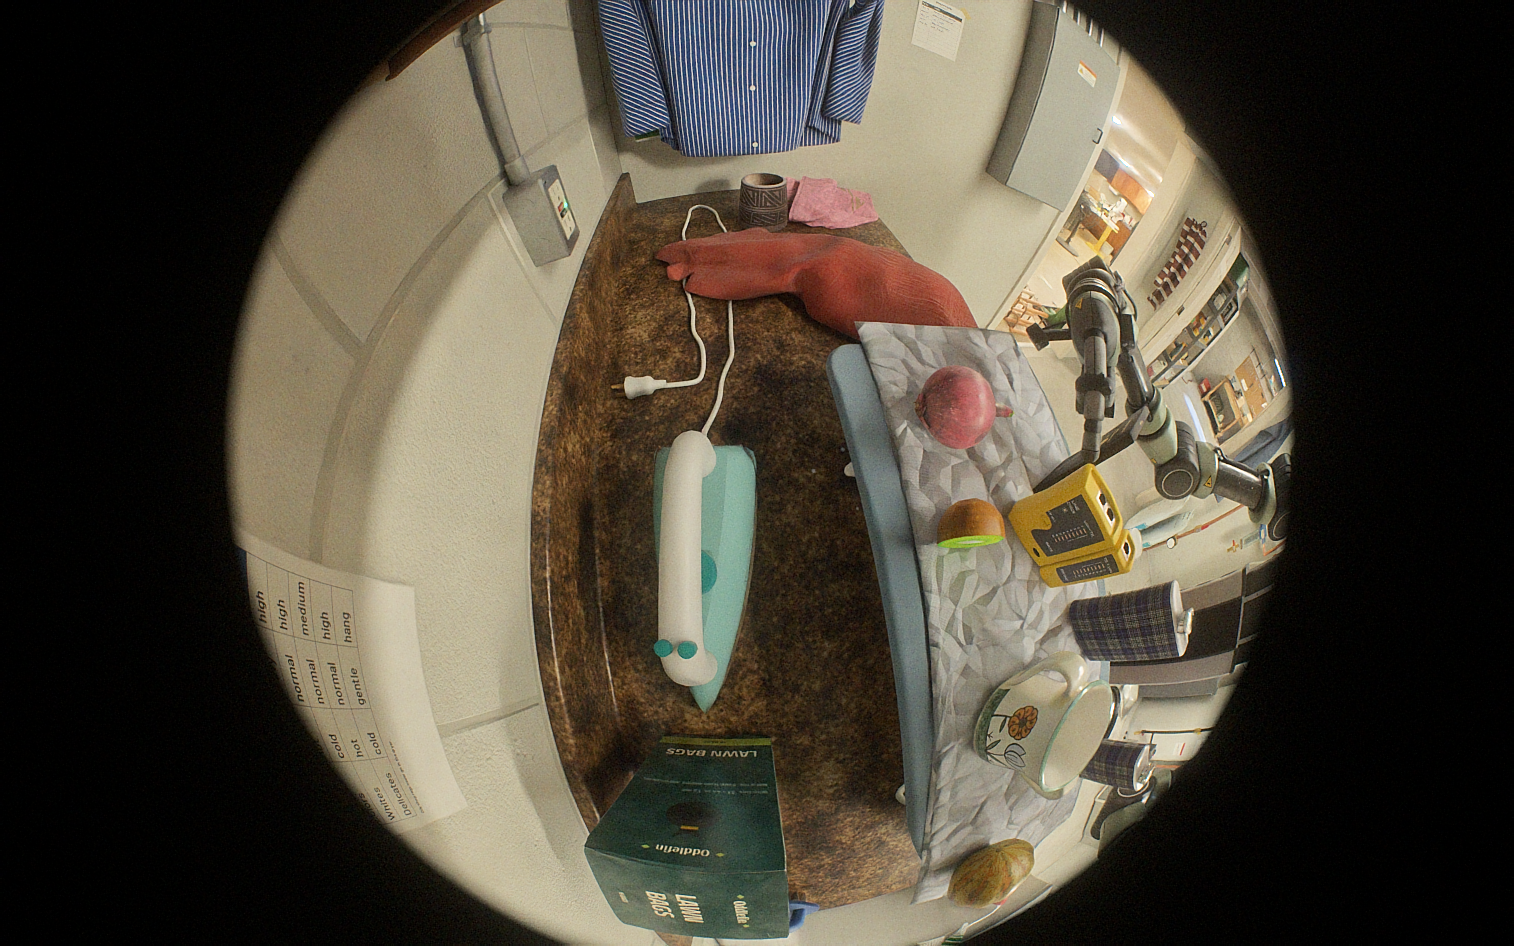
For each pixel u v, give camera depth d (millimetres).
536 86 170
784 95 369
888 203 794
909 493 258
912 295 443
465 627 136
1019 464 269
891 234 624
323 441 53
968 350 329
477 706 112
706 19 206
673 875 57
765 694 279
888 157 646
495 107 113
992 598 217
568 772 153
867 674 286
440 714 78
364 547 73
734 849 82
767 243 459
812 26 226
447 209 127
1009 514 242
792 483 379
